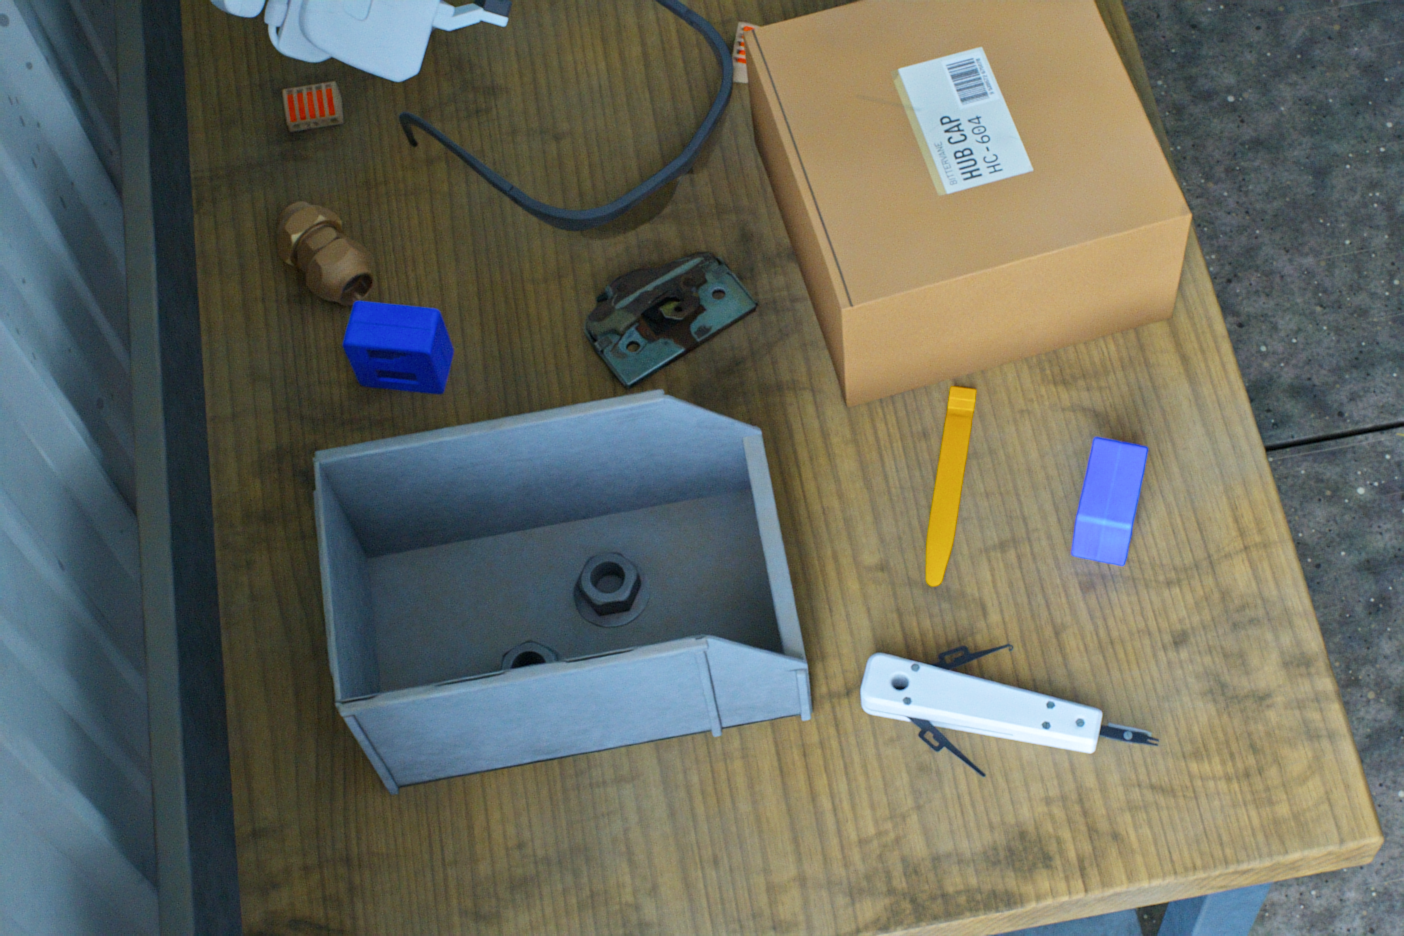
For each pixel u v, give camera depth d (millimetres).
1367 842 1186
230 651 1284
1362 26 2474
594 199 1405
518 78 1452
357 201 1418
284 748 1254
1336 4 2490
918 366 1304
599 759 1238
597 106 1438
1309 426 2257
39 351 1263
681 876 1205
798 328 1353
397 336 1311
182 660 1184
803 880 1199
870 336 1260
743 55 1427
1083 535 1243
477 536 1298
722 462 1268
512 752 1220
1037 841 1199
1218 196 2387
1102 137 1267
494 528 1293
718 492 1299
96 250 1432
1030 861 1194
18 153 1291
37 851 1101
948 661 1249
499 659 1265
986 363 1323
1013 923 1202
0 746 1025
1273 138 2415
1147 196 1247
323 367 1365
